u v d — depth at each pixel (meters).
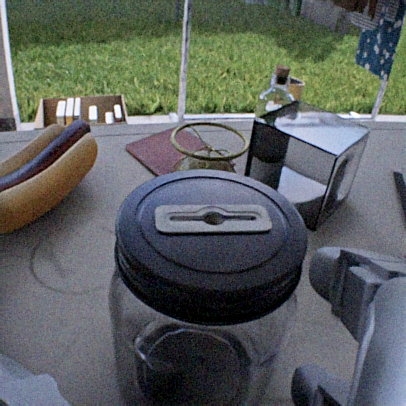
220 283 0.124
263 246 0.141
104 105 1.909
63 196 0.319
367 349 0.066
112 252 0.293
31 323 0.233
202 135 0.461
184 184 0.168
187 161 0.301
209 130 0.473
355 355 0.234
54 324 0.235
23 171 0.301
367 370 0.057
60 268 0.274
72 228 0.310
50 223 0.312
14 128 1.897
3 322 0.231
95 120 1.686
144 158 0.400
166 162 0.393
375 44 1.834
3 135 0.426
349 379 0.220
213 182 0.171
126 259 0.133
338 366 0.228
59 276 0.268
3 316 0.234
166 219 0.147
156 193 0.161
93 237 0.304
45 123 1.882
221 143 0.448
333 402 0.138
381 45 1.777
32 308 0.243
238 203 0.160
